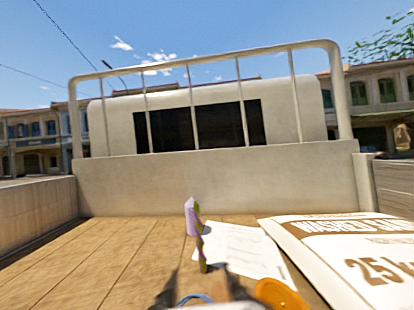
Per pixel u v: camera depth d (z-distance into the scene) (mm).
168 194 628
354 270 222
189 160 618
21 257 408
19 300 278
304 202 561
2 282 324
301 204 563
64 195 617
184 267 331
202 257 307
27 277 333
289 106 683
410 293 184
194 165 615
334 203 549
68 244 457
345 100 548
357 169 527
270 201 577
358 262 233
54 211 570
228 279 118
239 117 706
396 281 199
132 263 355
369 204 502
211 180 606
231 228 485
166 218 599
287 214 561
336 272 228
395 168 430
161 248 406
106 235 496
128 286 292
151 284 293
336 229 327
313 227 341
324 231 321
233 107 710
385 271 214
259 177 583
